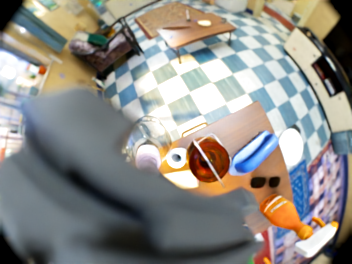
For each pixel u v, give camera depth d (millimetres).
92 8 1240
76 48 740
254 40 1005
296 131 459
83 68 1127
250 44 1015
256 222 216
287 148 462
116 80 1416
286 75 851
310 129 700
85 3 948
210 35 821
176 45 867
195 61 1155
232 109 991
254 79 964
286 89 845
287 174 216
